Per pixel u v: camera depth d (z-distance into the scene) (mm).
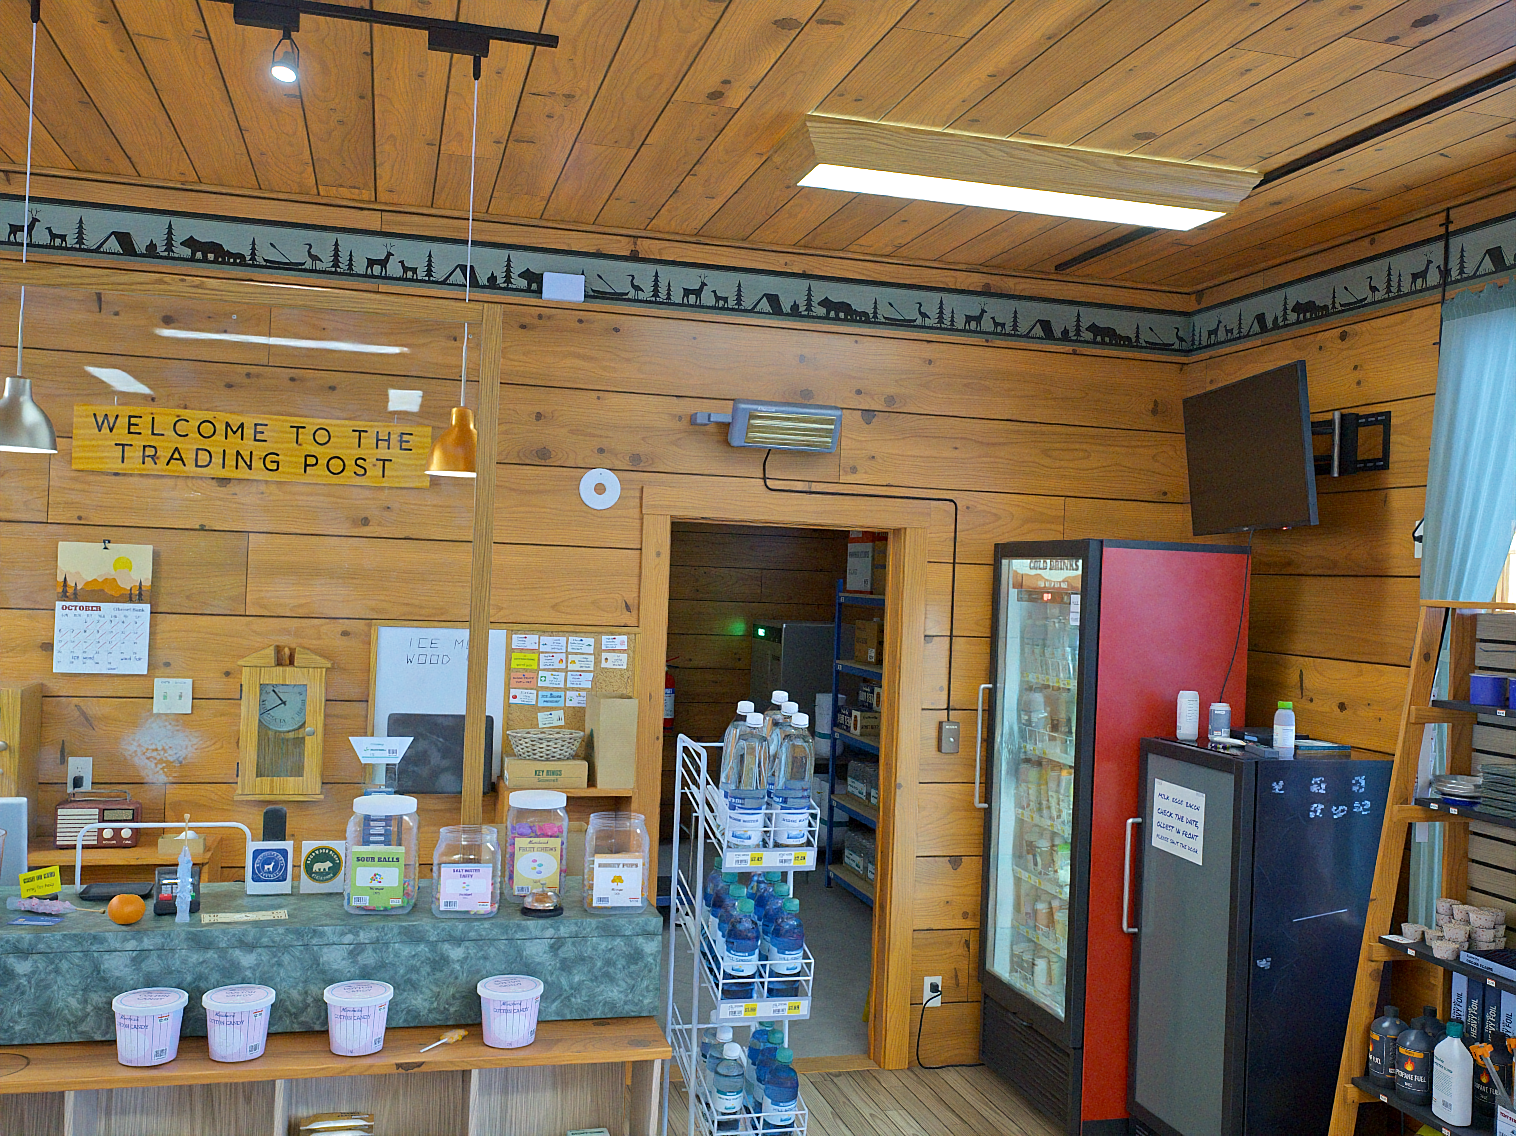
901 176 3760
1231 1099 3972
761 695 9246
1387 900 3746
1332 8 2835
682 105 3581
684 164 4098
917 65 3239
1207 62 3150
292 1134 2683
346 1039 2508
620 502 4896
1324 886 4051
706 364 4976
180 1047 2531
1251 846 3986
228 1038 2452
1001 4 2880
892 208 4491
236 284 2853
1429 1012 3677
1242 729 4471
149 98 3695
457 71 3400
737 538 9549
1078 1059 4497
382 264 4680
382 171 4300
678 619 9442
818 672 8876
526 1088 2800
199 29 3194
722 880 2837
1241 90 3316
